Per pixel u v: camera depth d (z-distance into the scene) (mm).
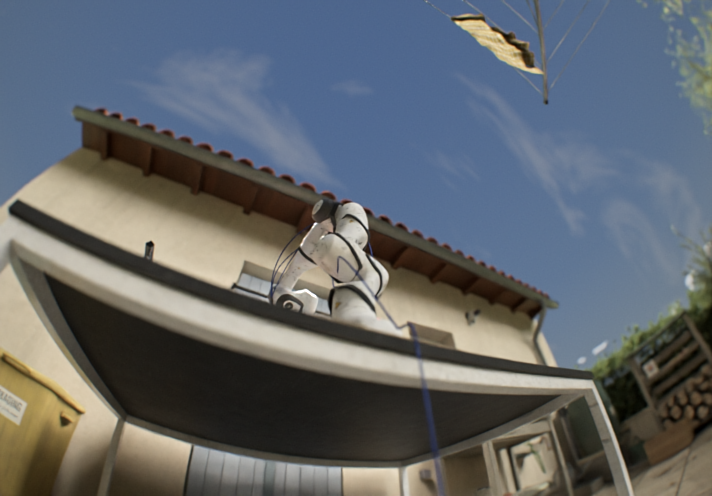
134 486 787
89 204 1682
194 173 2258
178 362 492
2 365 481
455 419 795
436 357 478
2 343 741
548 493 1250
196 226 2162
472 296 3537
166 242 1895
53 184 1554
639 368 2023
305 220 2647
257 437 912
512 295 3664
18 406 452
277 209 2659
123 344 459
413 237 2769
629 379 2410
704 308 1668
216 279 1922
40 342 921
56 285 341
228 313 362
